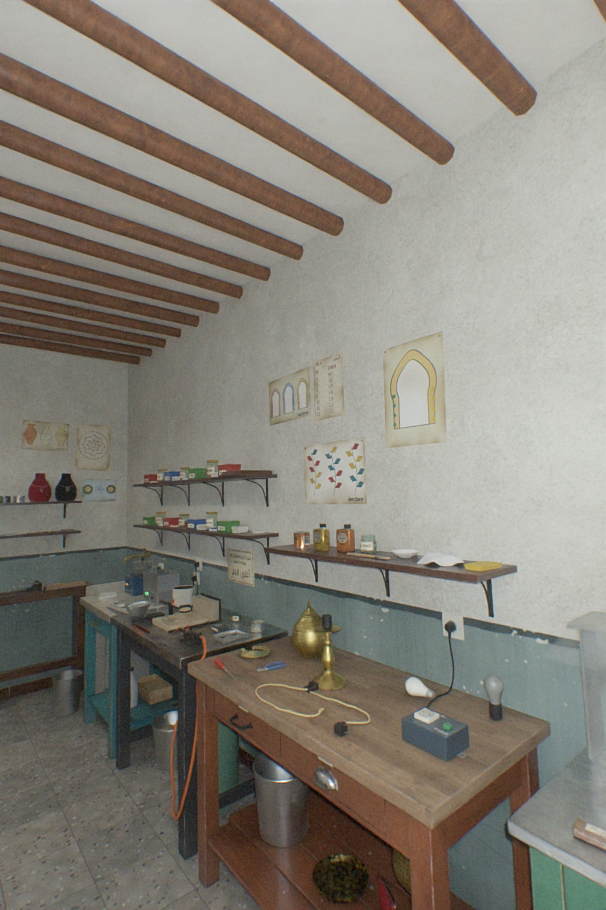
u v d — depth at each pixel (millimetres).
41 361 4063
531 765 1371
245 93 1515
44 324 3288
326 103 1563
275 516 2544
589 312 1362
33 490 3831
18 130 1616
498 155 1602
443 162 1758
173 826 2214
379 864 1721
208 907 1777
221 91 1451
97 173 1786
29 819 2291
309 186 1983
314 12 1266
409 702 1558
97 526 4237
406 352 1881
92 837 2157
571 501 1382
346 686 1700
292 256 2424
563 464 1403
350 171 1818
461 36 1274
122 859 2021
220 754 2291
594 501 1335
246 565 2747
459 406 1685
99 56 1375
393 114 1537
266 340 2674
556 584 1407
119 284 2712
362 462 2049
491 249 1610
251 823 1954
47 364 4091
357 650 2034
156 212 2135
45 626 3908
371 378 2027
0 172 1848
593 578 1330
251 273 2606
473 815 1213
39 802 2418
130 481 4367
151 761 2765
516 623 1497
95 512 4236
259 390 2712
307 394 2363
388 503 1928
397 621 1869
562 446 1407
